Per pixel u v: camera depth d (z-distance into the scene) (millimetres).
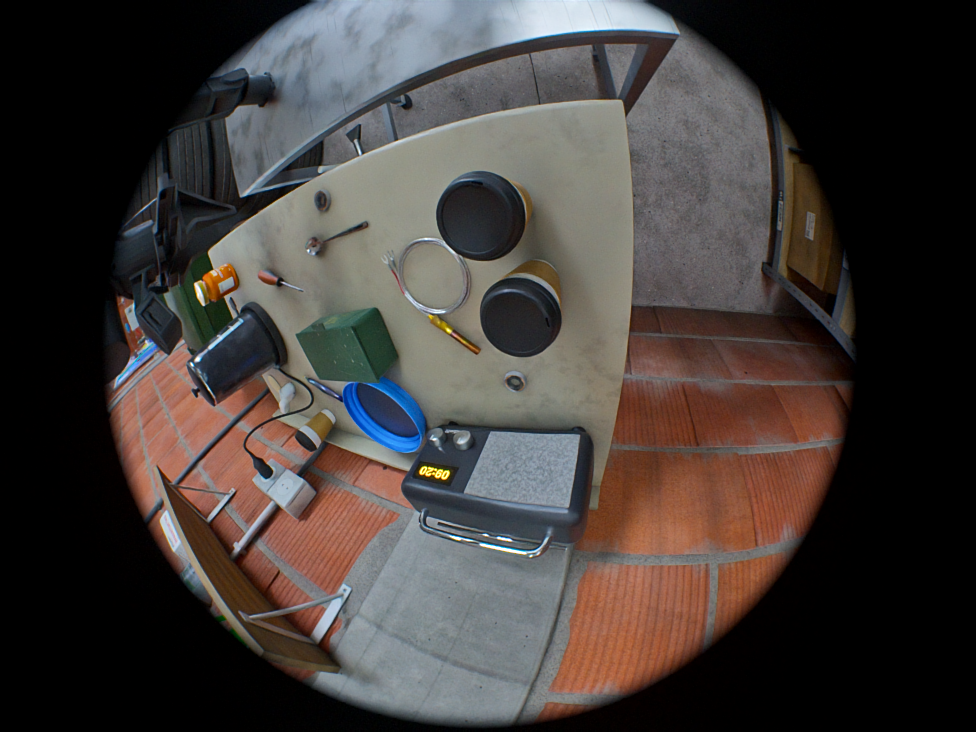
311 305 460
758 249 754
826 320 398
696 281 945
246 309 551
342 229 352
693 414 567
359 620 297
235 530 444
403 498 538
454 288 343
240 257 480
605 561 358
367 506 526
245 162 388
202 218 166
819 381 466
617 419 621
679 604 248
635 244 980
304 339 413
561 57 678
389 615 309
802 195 441
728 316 891
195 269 858
